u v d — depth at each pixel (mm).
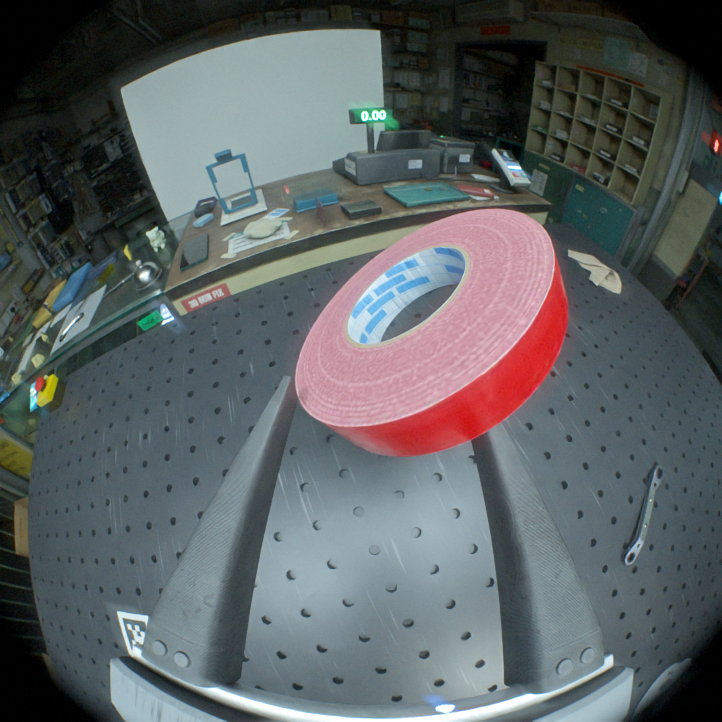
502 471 71
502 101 2651
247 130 783
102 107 1011
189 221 728
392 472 313
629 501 241
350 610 217
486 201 650
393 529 272
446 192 677
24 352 450
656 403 313
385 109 559
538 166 1538
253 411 371
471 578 227
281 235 559
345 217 591
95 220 1798
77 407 383
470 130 2879
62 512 244
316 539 269
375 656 179
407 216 587
